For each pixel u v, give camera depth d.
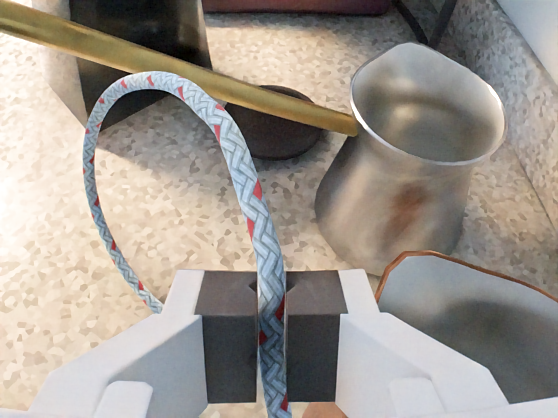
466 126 0.208
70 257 0.196
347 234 0.208
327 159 0.258
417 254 0.127
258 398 0.170
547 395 0.127
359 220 0.201
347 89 0.300
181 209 0.223
